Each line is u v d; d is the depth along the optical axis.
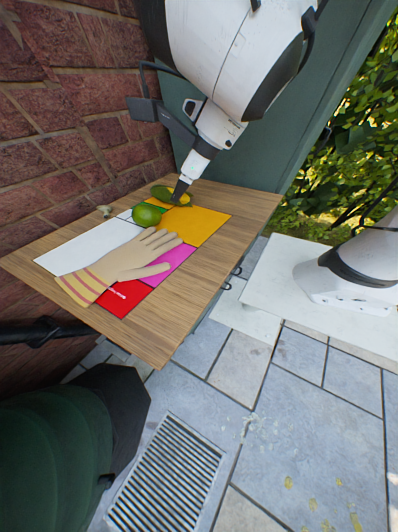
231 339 0.915
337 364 0.831
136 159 0.497
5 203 0.314
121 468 0.552
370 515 0.546
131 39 0.337
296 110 0.340
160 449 0.644
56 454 0.333
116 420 0.562
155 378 0.799
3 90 0.249
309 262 0.358
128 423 0.585
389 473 0.602
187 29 0.136
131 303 0.260
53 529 0.274
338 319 0.320
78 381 0.654
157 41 0.150
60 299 0.266
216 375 0.805
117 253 0.299
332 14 0.235
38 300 0.478
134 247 0.310
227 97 0.176
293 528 0.532
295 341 0.905
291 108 0.340
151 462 0.622
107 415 0.508
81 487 0.344
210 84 0.170
